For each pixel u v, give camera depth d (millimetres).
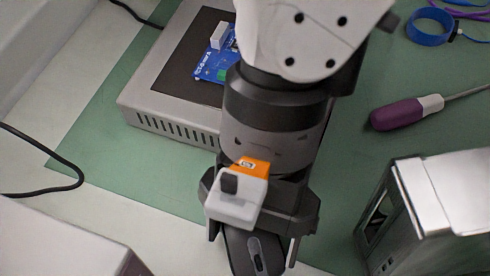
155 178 532
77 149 561
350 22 272
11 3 190
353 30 275
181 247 486
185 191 521
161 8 696
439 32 636
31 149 567
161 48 564
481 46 617
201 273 470
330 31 272
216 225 456
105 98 604
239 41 342
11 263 354
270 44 272
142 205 516
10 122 593
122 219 508
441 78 591
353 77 346
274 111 318
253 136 335
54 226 369
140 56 642
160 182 529
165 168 539
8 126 469
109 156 553
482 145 533
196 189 522
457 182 327
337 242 478
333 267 464
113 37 669
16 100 608
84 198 525
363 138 547
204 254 481
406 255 334
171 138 562
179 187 524
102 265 349
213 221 443
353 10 267
